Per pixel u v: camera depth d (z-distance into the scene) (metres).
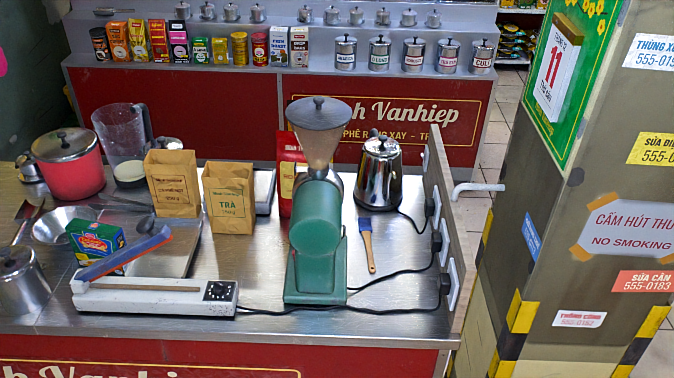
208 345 1.221
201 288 1.177
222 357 1.249
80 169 1.446
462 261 1.067
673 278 1.001
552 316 1.081
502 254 1.190
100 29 2.560
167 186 1.367
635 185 0.872
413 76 2.582
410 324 1.171
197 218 1.387
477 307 1.383
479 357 1.348
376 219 1.462
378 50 2.521
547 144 0.949
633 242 0.949
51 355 1.262
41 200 1.496
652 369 2.086
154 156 1.391
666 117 0.794
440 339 1.141
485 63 2.547
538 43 1.008
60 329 1.151
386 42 2.522
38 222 1.334
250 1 2.640
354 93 2.649
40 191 1.529
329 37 2.608
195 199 1.406
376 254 1.350
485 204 2.918
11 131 2.692
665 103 0.779
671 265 0.983
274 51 2.561
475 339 1.391
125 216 1.448
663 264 0.980
